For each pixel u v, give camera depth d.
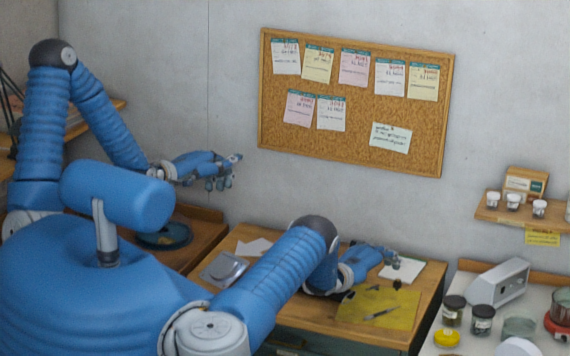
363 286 2.610
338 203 2.832
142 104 2.906
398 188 2.758
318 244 1.846
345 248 2.824
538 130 2.578
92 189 1.599
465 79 2.585
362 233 2.846
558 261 2.699
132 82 2.888
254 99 2.788
